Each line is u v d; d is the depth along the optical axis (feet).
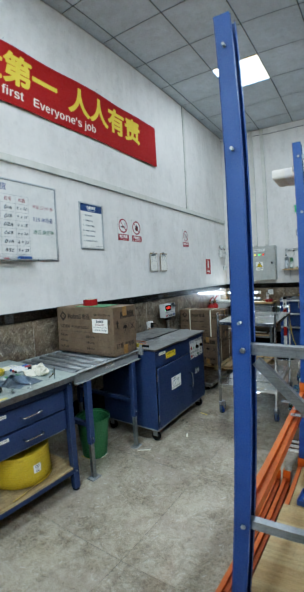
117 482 6.556
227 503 5.705
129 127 11.931
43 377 6.131
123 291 11.586
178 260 15.069
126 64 11.909
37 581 4.063
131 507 5.751
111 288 11.039
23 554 4.582
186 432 8.649
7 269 7.807
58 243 9.151
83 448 7.573
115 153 11.327
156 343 8.754
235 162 2.549
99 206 10.541
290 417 4.659
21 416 5.406
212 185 18.650
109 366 7.308
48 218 8.839
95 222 10.398
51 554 4.610
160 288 13.698
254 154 18.805
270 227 18.599
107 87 10.978
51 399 5.957
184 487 6.287
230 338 14.871
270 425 8.715
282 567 3.183
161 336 9.722
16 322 7.884
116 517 5.488
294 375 12.789
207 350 13.786
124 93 11.793
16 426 5.314
